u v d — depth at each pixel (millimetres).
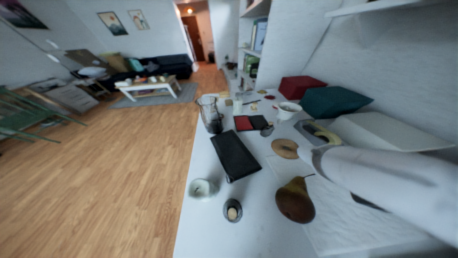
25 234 691
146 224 682
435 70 276
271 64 645
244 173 279
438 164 80
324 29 511
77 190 883
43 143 1385
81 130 1545
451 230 69
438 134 283
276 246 192
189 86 2635
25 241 664
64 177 984
